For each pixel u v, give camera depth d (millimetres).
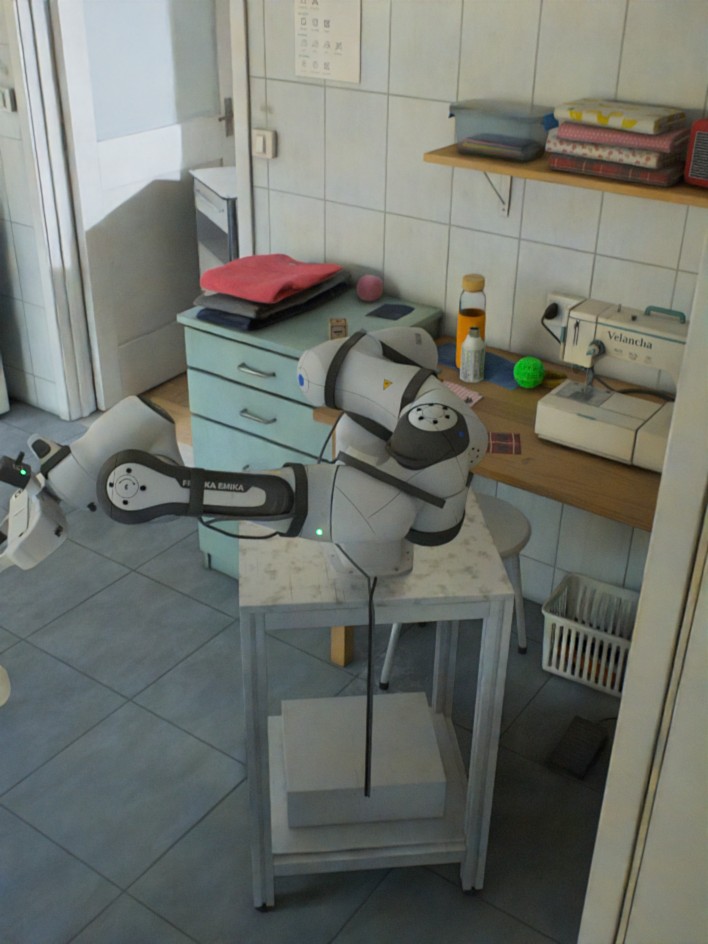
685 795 446
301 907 2088
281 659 2767
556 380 2522
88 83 3551
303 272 2740
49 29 3410
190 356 2777
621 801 470
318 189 2886
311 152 2850
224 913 2073
